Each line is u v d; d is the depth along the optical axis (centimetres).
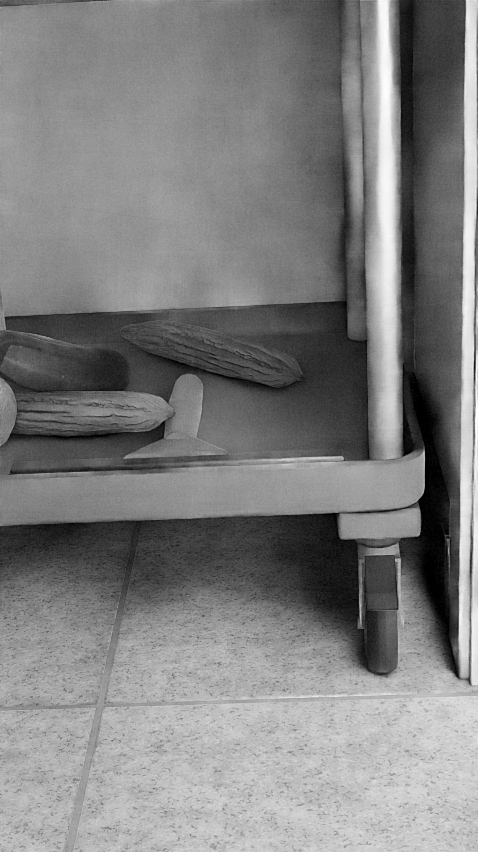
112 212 127.7
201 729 91.8
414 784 85.0
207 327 126.8
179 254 129.1
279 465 91.9
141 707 94.6
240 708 93.8
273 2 119.5
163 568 113.6
